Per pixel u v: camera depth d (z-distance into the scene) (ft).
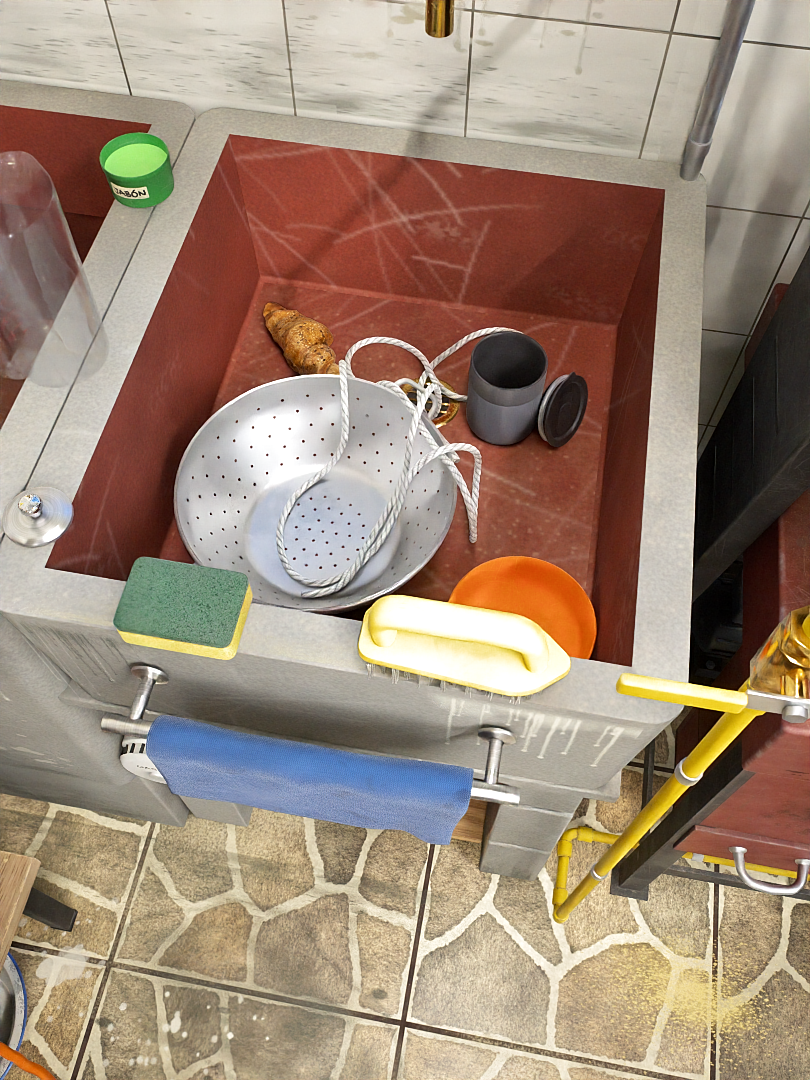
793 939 4.786
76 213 4.044
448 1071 4.484
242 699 2.897
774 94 3.232
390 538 3.409
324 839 5.015
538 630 2.278
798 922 4.827
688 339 3.058
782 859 3.838
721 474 3.346
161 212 3.334
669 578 2.622
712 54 3.153
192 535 3.159
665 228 3.314
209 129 3.560
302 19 3.306
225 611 2.445
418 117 3.556
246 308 4.004
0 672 3.030
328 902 4.857
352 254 3.928
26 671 3.040
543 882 4.914
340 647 2.511
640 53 3.194
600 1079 4.472
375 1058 4.508
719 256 3.856
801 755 2.810
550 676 2.349
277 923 4.805
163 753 2.660
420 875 4.927
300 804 2.913
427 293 4.031
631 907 4.856
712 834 3.714
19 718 3.469
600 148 3.530
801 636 1.711
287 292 4.083
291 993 4.645
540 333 3.977
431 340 3.953
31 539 2.644
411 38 3.294
